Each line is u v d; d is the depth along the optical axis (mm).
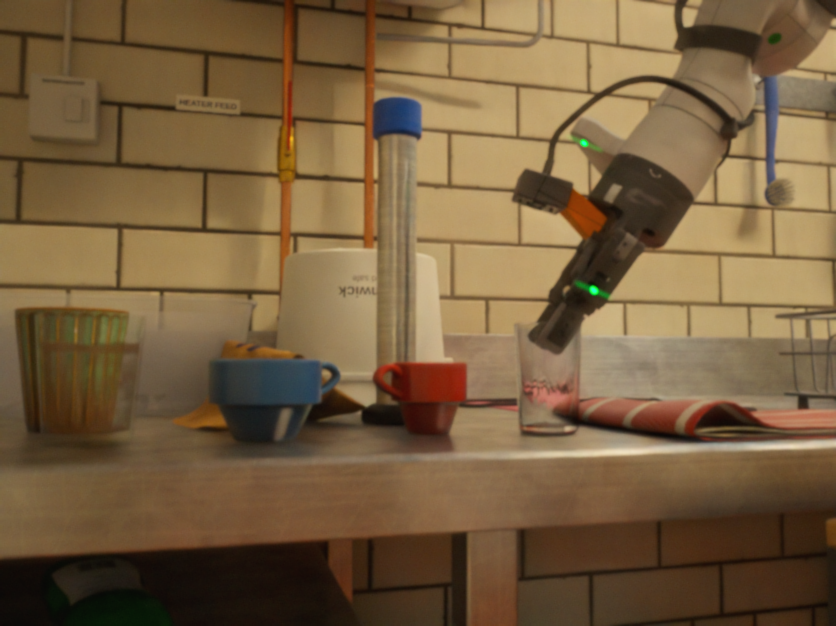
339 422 716
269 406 521
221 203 1107
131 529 416
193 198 1097
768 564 1313
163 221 1084
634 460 499
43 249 1040
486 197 1217
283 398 521
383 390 584
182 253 1088
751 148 1357
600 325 1256
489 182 1220
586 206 619
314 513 442
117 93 1078
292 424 539
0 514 399
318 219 1143
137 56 1088
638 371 1251
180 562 892
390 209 710
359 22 1179
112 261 1062
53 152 1051
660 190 595
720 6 607
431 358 888
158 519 420
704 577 1278
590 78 1280
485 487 471
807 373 1340
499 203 1222
